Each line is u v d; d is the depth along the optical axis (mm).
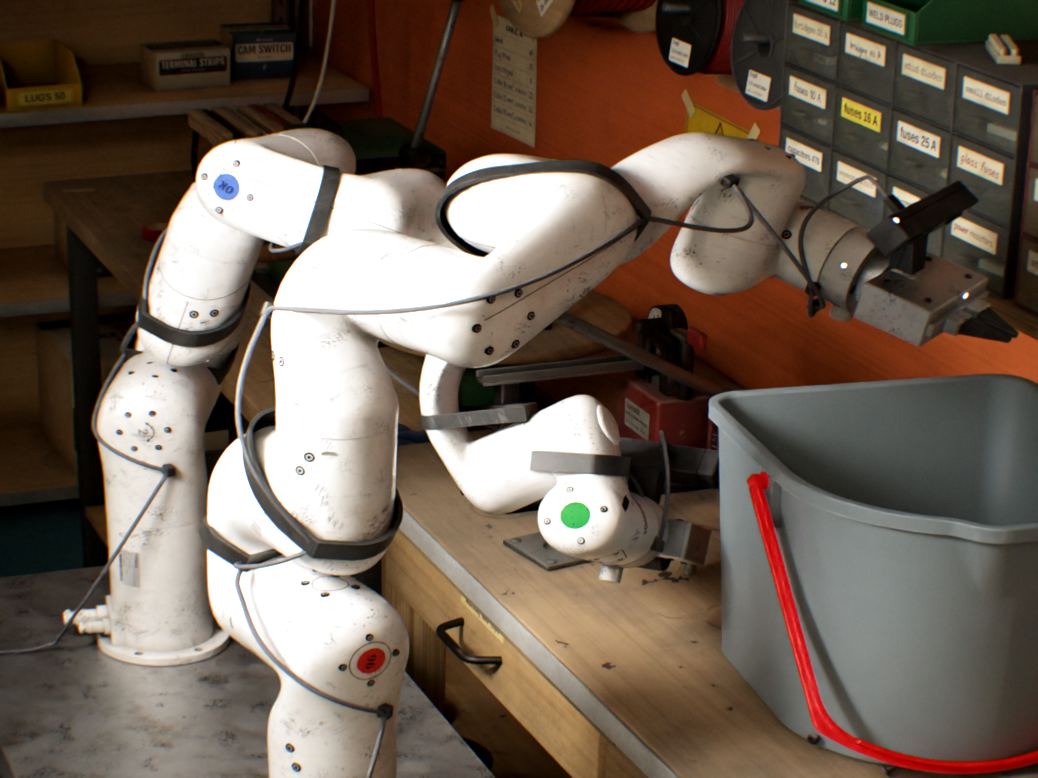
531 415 2157
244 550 1903
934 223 2001
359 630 1820
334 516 1791
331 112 4593
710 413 2160
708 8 2876
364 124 3508
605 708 2141
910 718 2009
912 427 2241
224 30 4387
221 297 2251
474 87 3921
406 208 2089
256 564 1841
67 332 4515
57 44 4260
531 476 2132
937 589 1951
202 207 2229
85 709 2277
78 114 4135
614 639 2272
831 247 2054
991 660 1981
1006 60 2310
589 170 1796
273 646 1846
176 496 2323
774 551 2024
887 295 2013
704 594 2372
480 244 1838
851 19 2495
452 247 2133
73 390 4384
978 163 2307
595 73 3493
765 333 3126
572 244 1766
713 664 2224
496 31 3805
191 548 2353
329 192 2079
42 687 2318
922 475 2258
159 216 3902
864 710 2022
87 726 2244
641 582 2397
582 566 2431
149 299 2265
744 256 2020
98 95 4231
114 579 2374
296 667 1826
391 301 1754
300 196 2093
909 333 2015
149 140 4585
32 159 4515
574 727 2264
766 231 2018
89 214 3907
